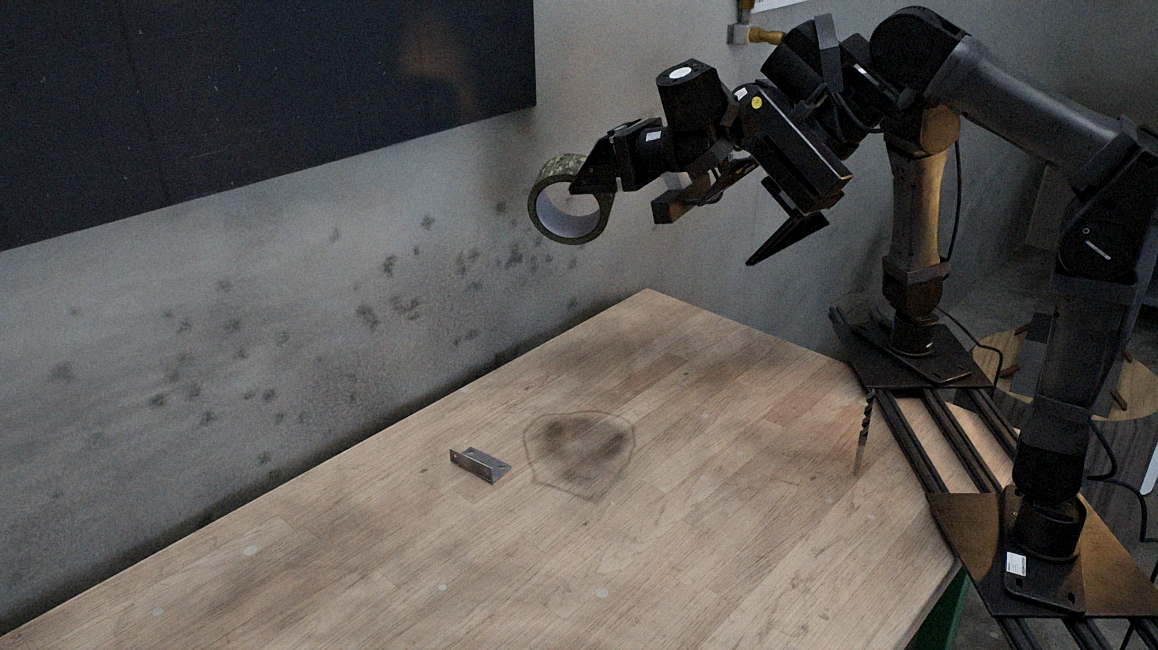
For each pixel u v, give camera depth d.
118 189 0.855
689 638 0.872
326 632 0.883
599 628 0.884
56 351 0.874
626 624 0.889
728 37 1.587
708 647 0.862
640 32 1.400
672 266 1.707
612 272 1.559
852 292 2.493
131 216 0.874
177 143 0.883
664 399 1.257
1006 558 0.920
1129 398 1.950
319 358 1.124
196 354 0.991
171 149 0.881
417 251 1.191
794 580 0.941
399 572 0.956
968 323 3.242
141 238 0.901
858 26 1.976
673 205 1.027
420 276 1.211
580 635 0.877
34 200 0.802
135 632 0.887
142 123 0.852
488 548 0.988
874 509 1.042
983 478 1.062
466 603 0.915
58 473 0.916
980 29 2.579
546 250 1.399
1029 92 0.744
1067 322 0.806
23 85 0.767
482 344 1.355
